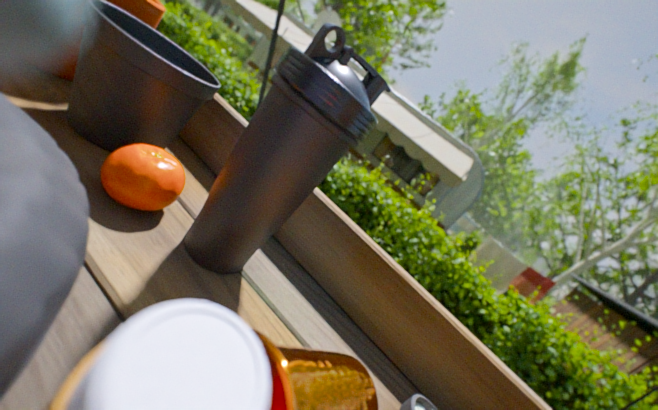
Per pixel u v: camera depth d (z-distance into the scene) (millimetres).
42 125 253
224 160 393
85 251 125
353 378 167
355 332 322
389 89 248
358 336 320
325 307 322
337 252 339
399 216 2451
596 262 10010
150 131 288
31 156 117
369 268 325
